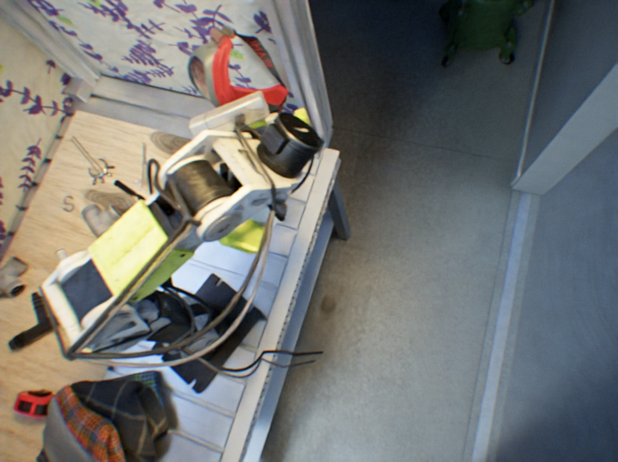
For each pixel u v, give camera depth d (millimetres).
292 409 1591
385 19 1990
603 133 1197
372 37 1974
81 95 999
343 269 1704
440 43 1915
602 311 1533
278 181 453
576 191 1658
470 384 1529
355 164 1817
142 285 432
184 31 752
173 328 595
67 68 973
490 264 1630
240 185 472
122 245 435
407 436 1513
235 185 464
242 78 844
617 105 1076
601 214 1622
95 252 443
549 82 1523
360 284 1679
